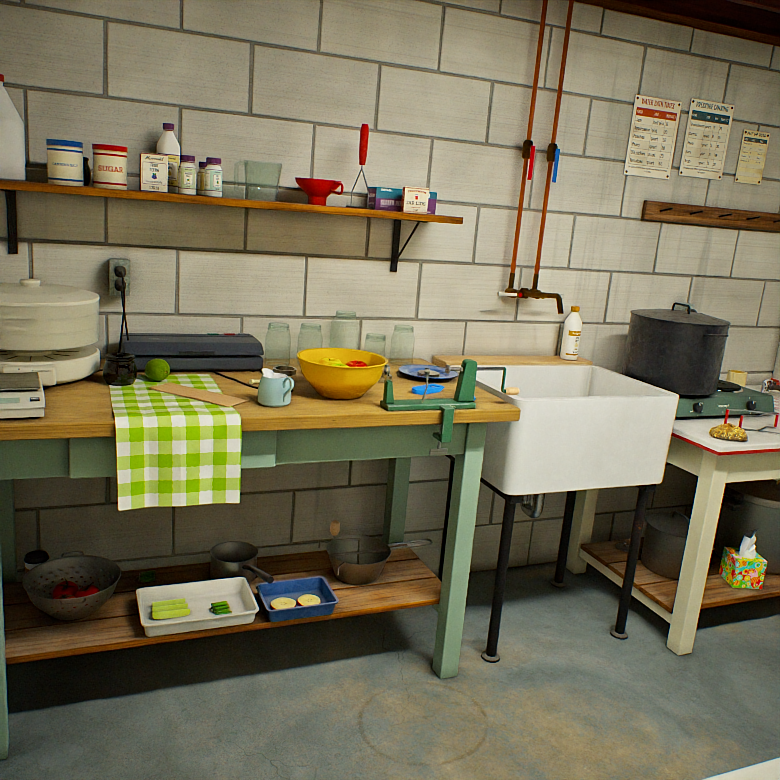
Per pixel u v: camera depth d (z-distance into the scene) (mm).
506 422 2243
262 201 2097
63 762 1857
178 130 2198
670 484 3298
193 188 2077
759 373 3340
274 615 2093
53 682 2148
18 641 1924
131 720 2022
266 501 2595
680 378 2561
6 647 1895
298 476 2616
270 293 2418
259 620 2110
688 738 2136
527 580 2986
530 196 2688
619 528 3250
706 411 2626
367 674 2304
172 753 1916
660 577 2795
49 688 2121
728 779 764
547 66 2586
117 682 2171
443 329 2686
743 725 2213
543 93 2602
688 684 2390
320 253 2447
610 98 2708
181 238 2273
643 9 2698
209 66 2183
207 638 2421
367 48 2339
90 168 2133
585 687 2330
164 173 2038
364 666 2343
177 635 2012
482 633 2582
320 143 2358
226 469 1787
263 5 2195
